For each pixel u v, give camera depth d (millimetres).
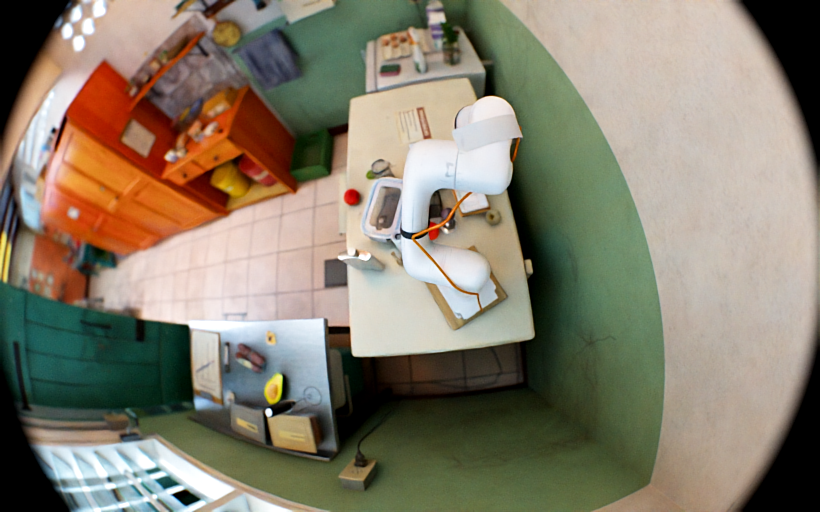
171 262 2223
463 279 469
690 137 181
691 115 163
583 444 492
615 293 466
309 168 1864
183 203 1704
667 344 279
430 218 818
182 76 1048
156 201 1529
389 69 1035
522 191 1082
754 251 98
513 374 1387
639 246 367
